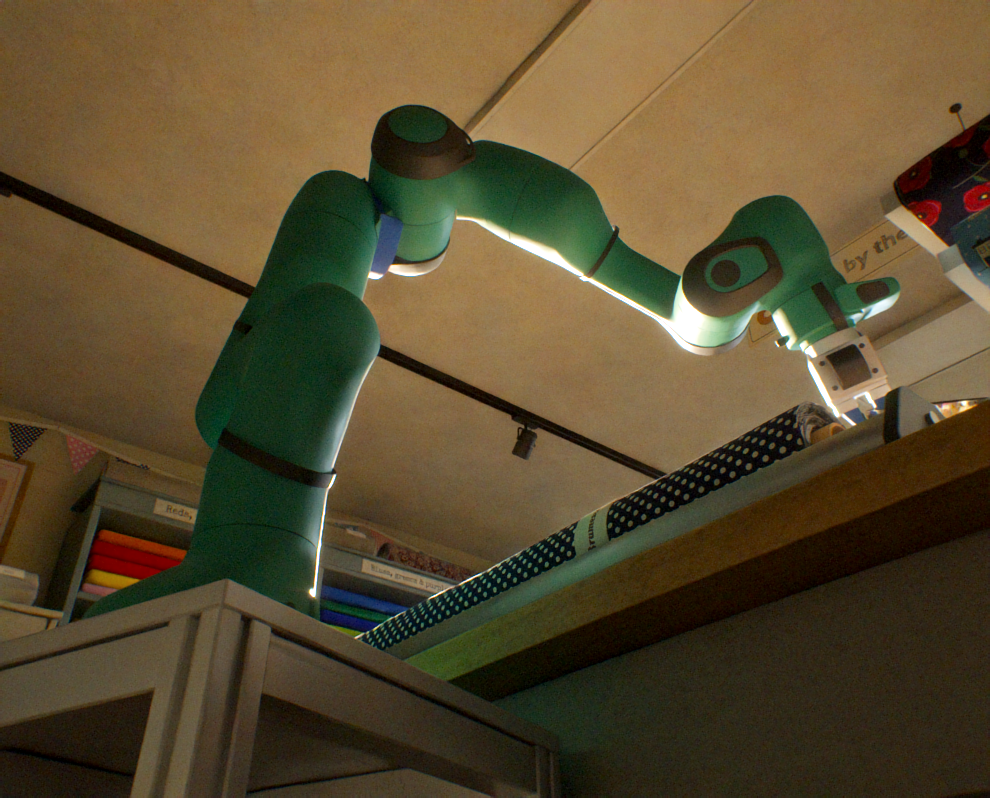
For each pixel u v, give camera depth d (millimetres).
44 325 3022
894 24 2118
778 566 638
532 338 3080
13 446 3349
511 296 2896
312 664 536
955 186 646
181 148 2404
